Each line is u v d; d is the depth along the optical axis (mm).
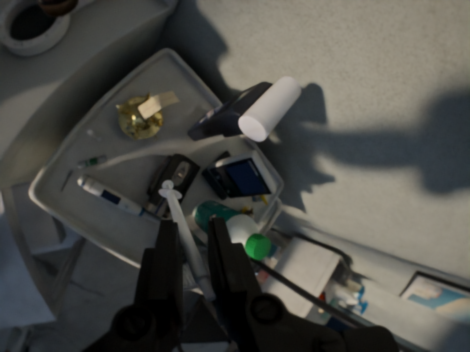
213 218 76
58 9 112
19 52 115
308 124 335
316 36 179
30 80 143
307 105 296
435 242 295
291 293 846
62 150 227
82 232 258
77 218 264
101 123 268
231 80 358
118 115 263
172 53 296
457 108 112
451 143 145
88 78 240
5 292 227
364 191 377
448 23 62
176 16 261
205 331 1255
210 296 57
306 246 979
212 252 64
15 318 234
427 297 508
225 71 342
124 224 316
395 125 203
